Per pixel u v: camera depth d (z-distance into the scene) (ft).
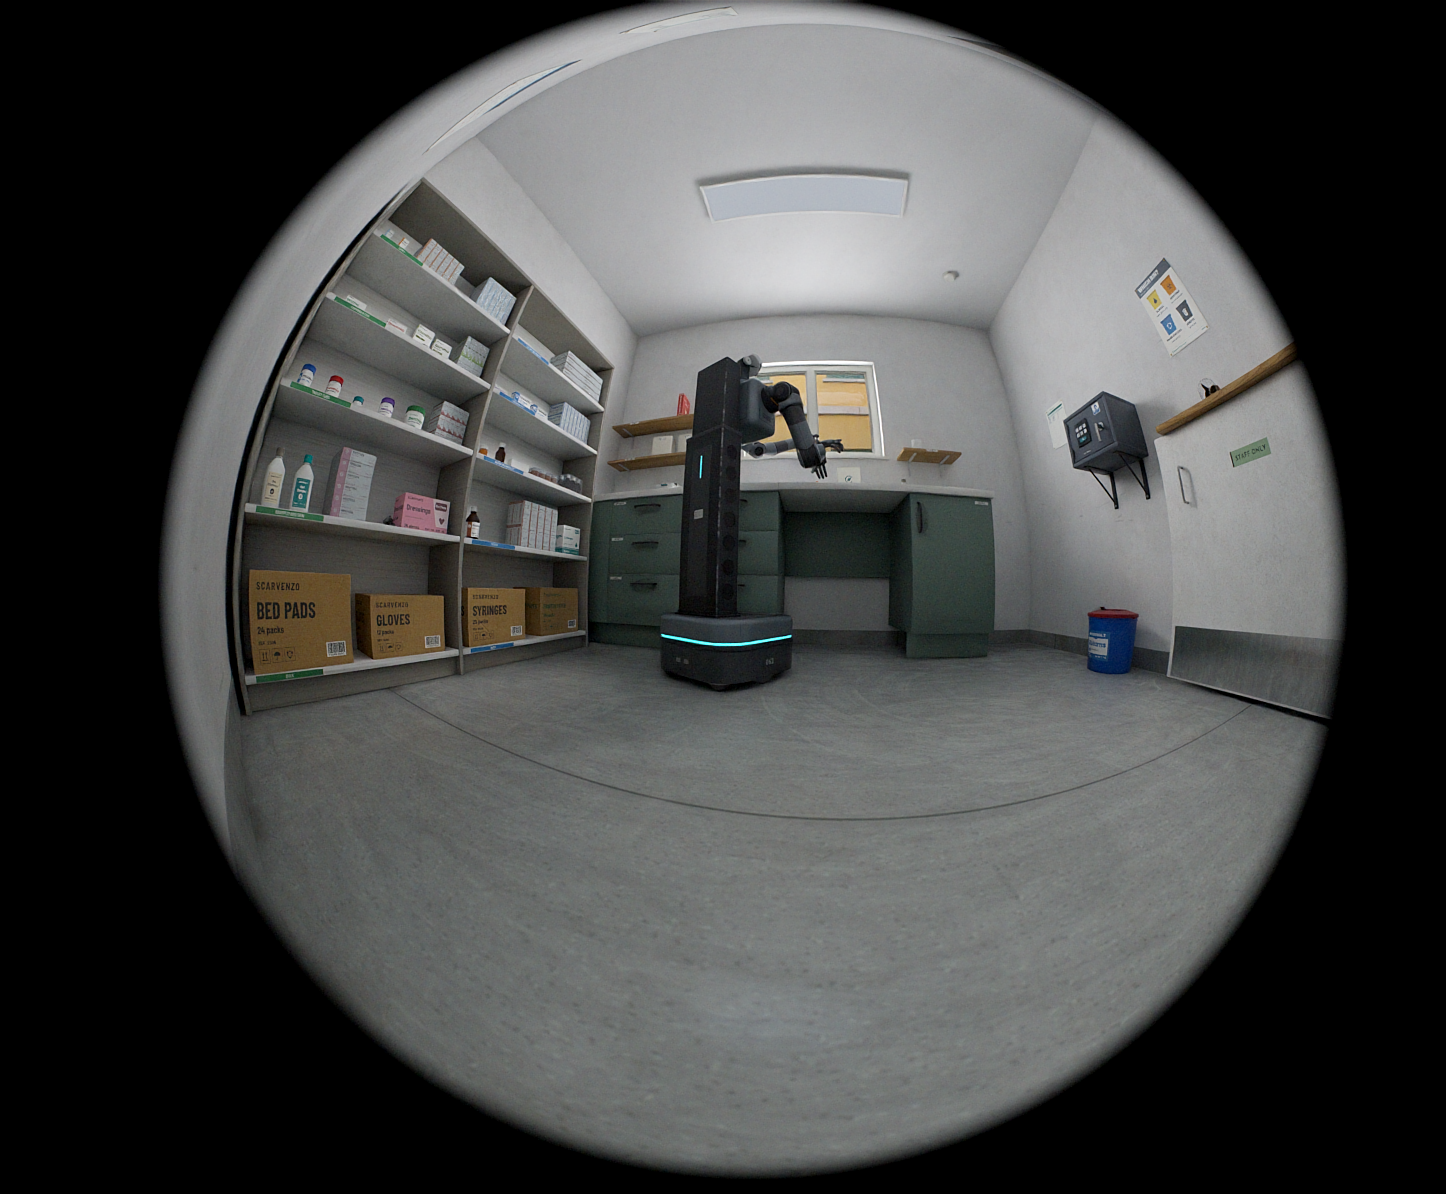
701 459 4.043
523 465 4.285
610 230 4.242
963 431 6.790
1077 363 3.631
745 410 4.182
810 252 5.237
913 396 7.006
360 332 1.199
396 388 2.234
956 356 6.782
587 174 2.612
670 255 5.293
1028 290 4.143
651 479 8.053
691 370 7.971
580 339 4.843
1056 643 5.322
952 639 5.366
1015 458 6.538
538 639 4.596
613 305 6.707
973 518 5.152
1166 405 1.904
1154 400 2.114
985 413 6.673
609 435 7.727
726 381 3.933
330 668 1.404
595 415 5.958
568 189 2.840
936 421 6.910
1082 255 2.100
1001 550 6.618
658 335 8.200
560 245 4.142
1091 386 3.470
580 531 5.918
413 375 2.296
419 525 2.638
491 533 4.421
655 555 6.088
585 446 5.527
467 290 2.670
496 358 3.186
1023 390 5.741
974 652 5.283
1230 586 1.129
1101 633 3.208
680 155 2.612
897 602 6.298
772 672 4.051
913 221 3.799
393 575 2.702
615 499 6.245
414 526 2.571
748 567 5.797
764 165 2.948
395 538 2.490
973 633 5.297
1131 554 3.242
